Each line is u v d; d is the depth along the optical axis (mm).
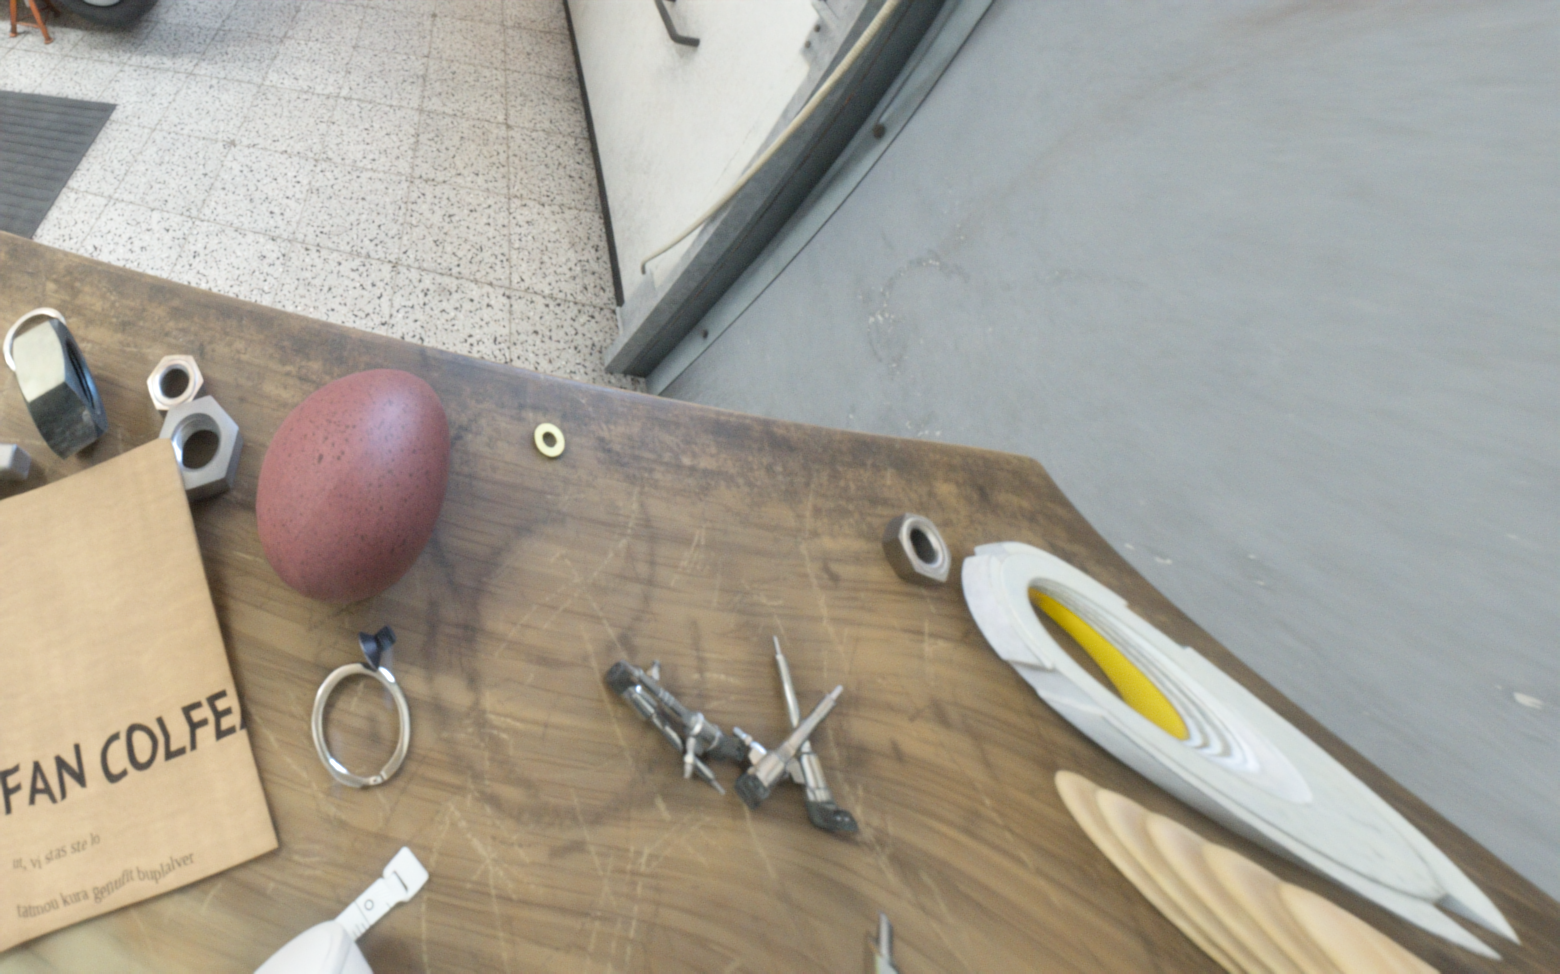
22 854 113
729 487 177
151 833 120
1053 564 128
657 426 196
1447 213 223
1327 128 240
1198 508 250
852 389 534
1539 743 213
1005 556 131
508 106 1725
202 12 2217
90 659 149
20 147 1679
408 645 155
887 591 142
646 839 112
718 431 192
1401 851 103
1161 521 258
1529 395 213
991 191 382
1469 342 219
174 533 168
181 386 218
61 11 2295
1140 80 285
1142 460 264
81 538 168
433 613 161
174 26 2150
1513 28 224
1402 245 227
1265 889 95
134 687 145
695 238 828
